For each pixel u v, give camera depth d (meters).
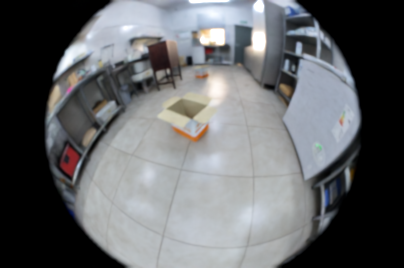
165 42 1.043
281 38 0.743
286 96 1.137
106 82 1.123
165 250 0.213
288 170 0.540
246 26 2.159
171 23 2.327
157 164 0.682
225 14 1.889
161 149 0.783
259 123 0.934
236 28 2.392
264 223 0.318
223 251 0.221
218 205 0.466
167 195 0.517
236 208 0.437
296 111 0.649
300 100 0.572
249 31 2.339
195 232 0.341
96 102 0.940
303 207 0.270
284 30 0.557
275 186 0.484
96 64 0.708
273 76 1.347
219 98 1.327
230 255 0.186
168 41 1.087
